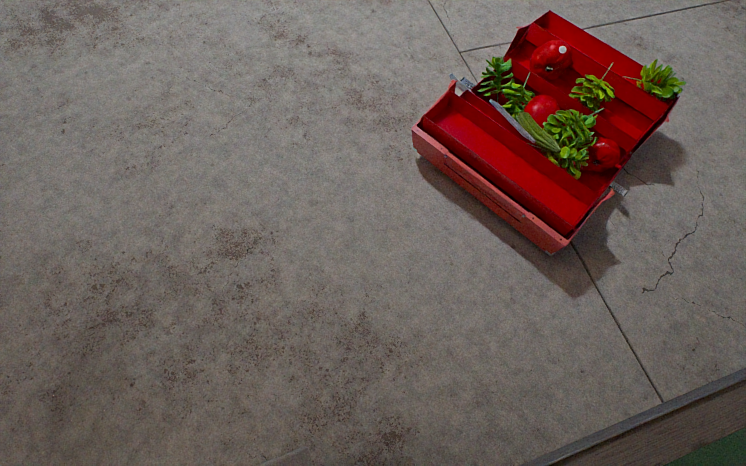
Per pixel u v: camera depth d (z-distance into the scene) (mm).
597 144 1038
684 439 660
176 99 1133
